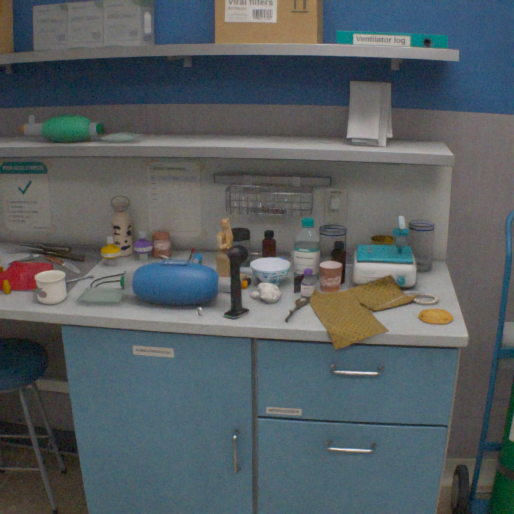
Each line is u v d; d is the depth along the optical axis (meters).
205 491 2.070
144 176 2.401
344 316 1.888
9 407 2.809
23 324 2.667
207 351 1.916
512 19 2.065
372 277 2.066
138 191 2.421
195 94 2.294
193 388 1.959
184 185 2.389
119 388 1.997
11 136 2.409
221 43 1.993
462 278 2.357
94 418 2.045
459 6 2.080
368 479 1.975
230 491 2.057
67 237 2.515
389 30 2.140
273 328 1.844
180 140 2.211
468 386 2.478
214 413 1.976
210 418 1.983
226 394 1.950
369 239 2.356
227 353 1.909
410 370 1.848
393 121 2.229
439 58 1.886
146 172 2.395
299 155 2.032
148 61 2.281
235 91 2.273
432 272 2.228
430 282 2.143
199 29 2.224
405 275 2.049
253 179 2.317
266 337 1.855
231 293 1.890
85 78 2.328
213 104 2.296
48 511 2.417
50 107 2.377
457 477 2.364
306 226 2.101
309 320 1.882
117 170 2.408
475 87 2.154
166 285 1.925
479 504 2.334
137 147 2.094
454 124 2.202
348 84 2.213
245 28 1.969
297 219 2.371
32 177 2.461
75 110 2.368
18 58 2.057
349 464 1.967
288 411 1.939
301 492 2.022
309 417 1.936
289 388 1.916
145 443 2.045
